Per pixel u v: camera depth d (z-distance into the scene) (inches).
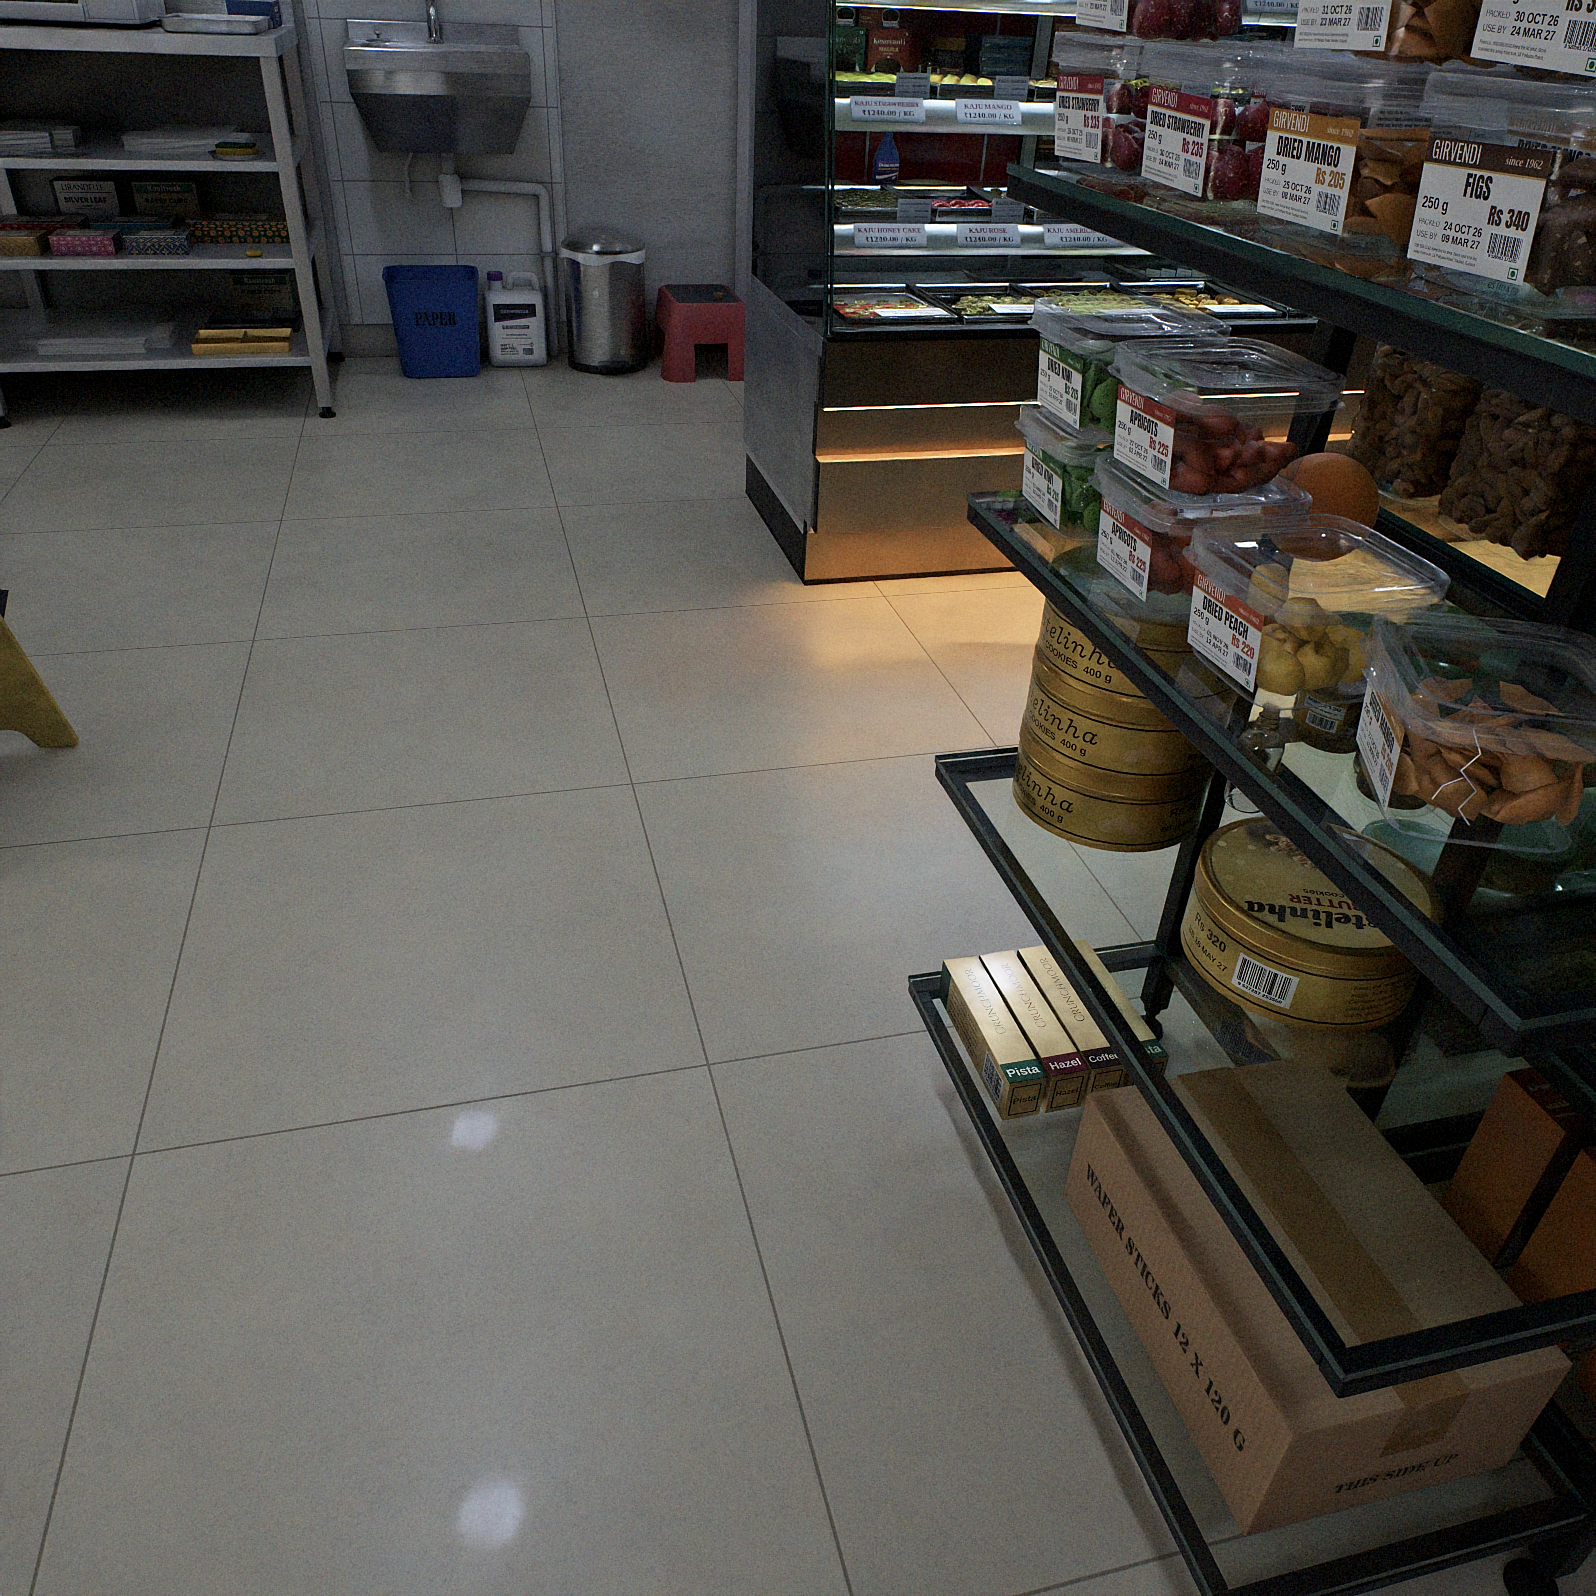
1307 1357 32.90
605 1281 45.96
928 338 88.75
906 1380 43.18
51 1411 41.02
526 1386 42.42
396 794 72.33
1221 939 35.44
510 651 88.10
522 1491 39.49
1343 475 35.03
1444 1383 32.42
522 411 136.15
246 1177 49.20
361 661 85.91
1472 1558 34.35
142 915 62.31
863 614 95.76
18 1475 39.26
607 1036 56.56
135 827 68.54
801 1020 57.96
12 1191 48.19
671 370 148.02
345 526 106.32
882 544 99.67
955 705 84.16
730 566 102.52
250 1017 56.63
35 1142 50.21
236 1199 48.31
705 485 118.68
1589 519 31.81
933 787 75.38
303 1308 44.53
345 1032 56.09
